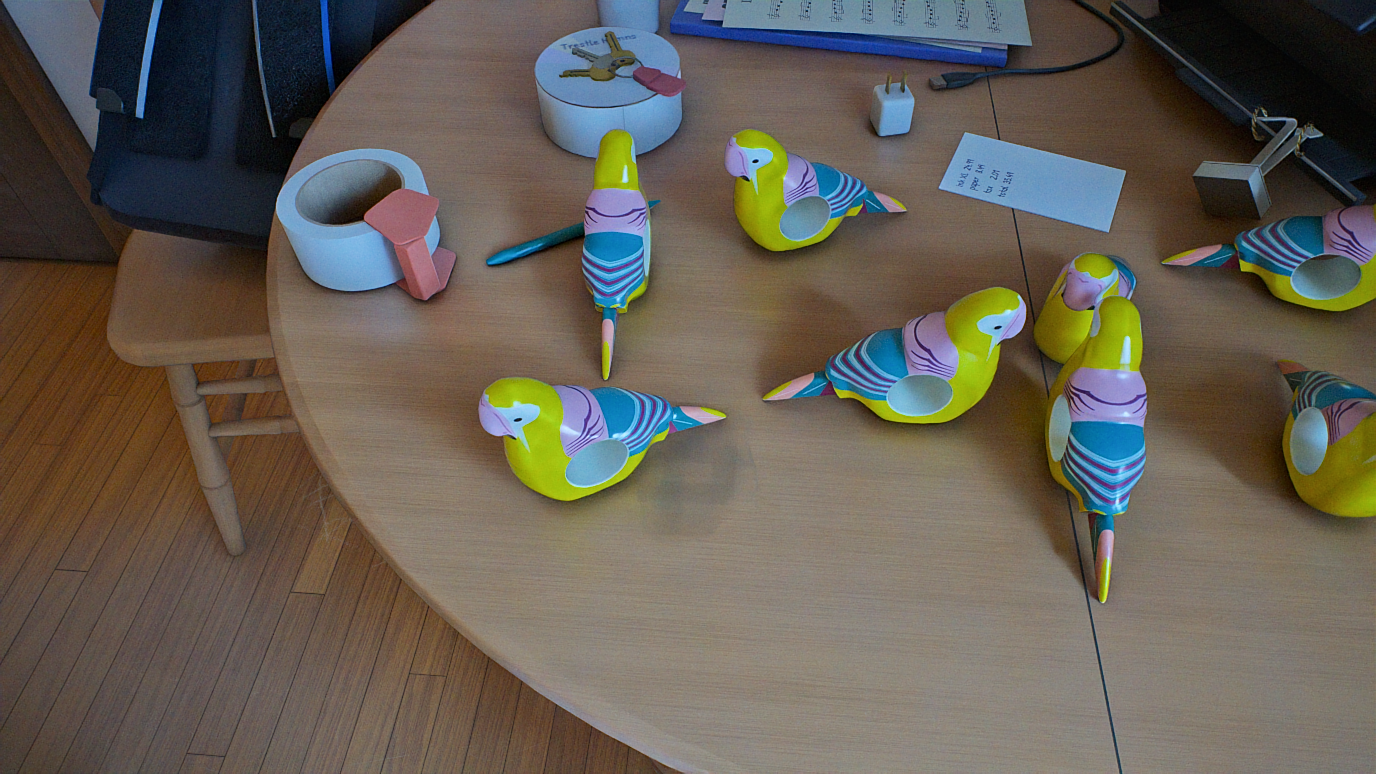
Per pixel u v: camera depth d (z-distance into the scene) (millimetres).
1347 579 529
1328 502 529
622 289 631
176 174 1013
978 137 792
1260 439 591
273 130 960
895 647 509
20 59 1438
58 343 1678
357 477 586
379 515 568
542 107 787
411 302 682
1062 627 514
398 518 566
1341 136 739
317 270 680
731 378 631
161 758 1212
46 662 1298
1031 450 589
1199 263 678
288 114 954
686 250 712
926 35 863
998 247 707
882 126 787
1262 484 570
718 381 629
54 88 1497
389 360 647
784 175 652
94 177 1016
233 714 1247
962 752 473
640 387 627
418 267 657
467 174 775
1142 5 923
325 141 807
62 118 1518
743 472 583
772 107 826
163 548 1408
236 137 1002
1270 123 742
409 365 644
